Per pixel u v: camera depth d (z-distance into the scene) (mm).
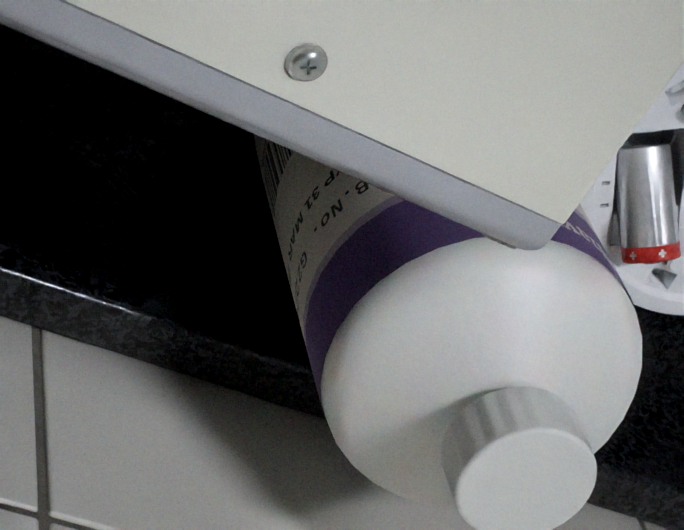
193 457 424
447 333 367
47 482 388
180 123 487
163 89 292
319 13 287
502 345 368
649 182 476
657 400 554
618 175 481
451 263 367
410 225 381
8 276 424
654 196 476
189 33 285
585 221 401
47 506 382
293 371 457
